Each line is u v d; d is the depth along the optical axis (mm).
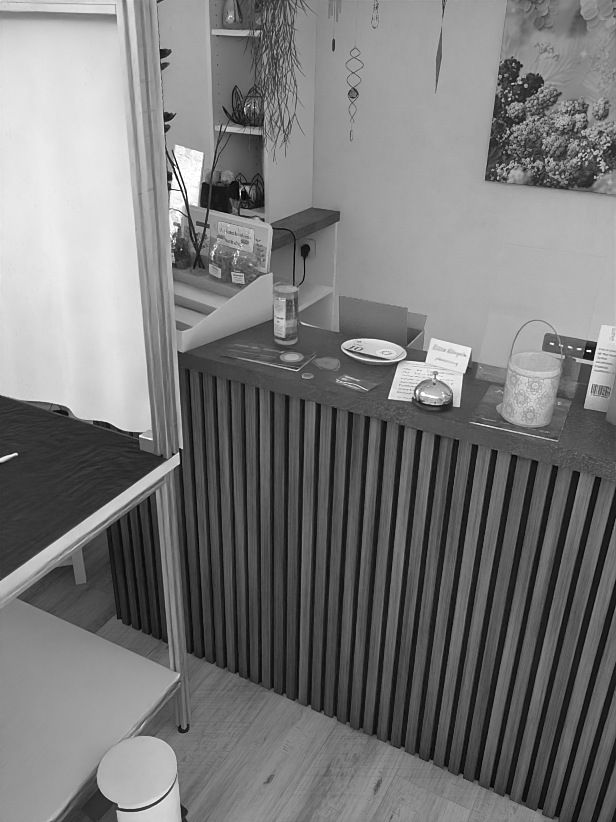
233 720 2101
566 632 1620
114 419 1771
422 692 1909
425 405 1545
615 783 1719
